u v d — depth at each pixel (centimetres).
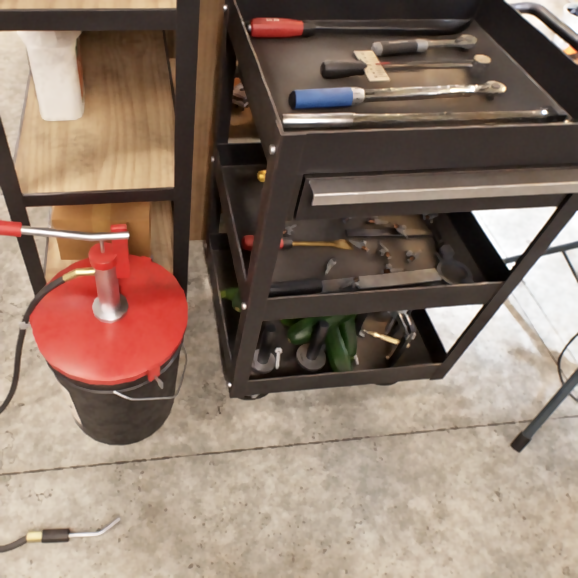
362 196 72.5
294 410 134.0
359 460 126.4
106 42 153.6
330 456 126.7
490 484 124.1
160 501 118.1
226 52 106.2
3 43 250.2
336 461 125.9
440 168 74.7
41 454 123.8
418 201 79.0
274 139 69.5
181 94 95.5
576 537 117.2
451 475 125.0
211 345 145.6
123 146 121.6
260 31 95.3
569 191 76.8
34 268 125.9
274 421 131.8
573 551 115.3
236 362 109.0
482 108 85.1
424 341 132.7
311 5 100.6
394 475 124.4
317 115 77.9
